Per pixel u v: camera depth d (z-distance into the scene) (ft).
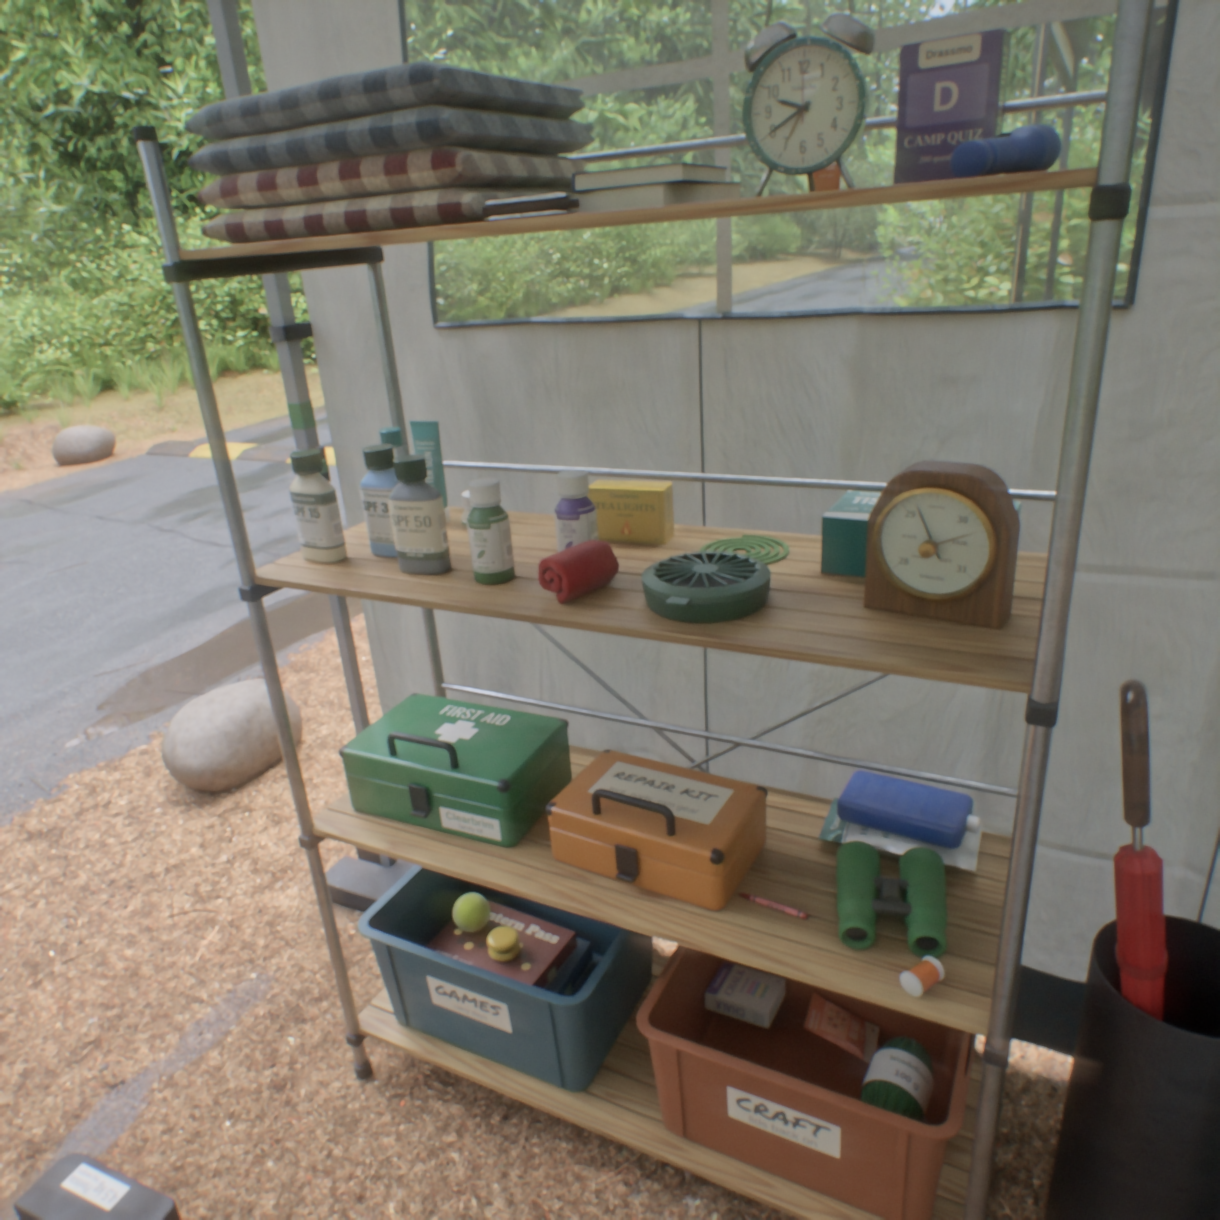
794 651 2.961
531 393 4.991
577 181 2.984
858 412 4.183
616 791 4.151
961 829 3.805
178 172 37.043
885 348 3.989
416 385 5.223
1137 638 3.926
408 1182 4.618
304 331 5.349
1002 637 2.934
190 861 7.233
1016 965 2.992
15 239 37.729
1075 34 8.136
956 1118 3.582
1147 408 3.594
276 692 4.268
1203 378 3.468
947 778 4.143
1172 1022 3.950
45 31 37.198
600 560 3.504
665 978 4.359
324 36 4.723
